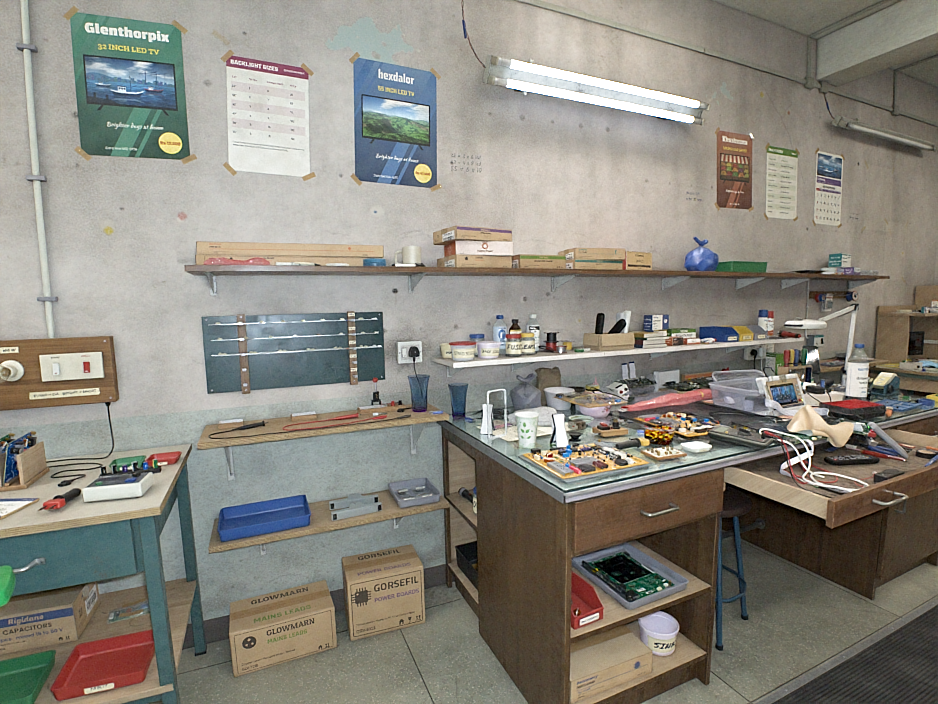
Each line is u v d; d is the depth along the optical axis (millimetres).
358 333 1898
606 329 2396
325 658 1705
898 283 3467
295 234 1775
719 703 1461
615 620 1351
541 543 1357
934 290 3446
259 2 1650
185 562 1675
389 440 1997
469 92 1993
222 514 1729
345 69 1788
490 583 1703
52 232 1480
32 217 1455
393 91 1866
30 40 1407
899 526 1920
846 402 1895
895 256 3418
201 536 1740
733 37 2568
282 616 1687
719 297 2700
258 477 1802
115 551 1123
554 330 2272
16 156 1423
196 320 1670
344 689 1560
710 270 2436
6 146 1411
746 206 2721
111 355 1541
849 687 1490
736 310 2767
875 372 3183
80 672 1239
